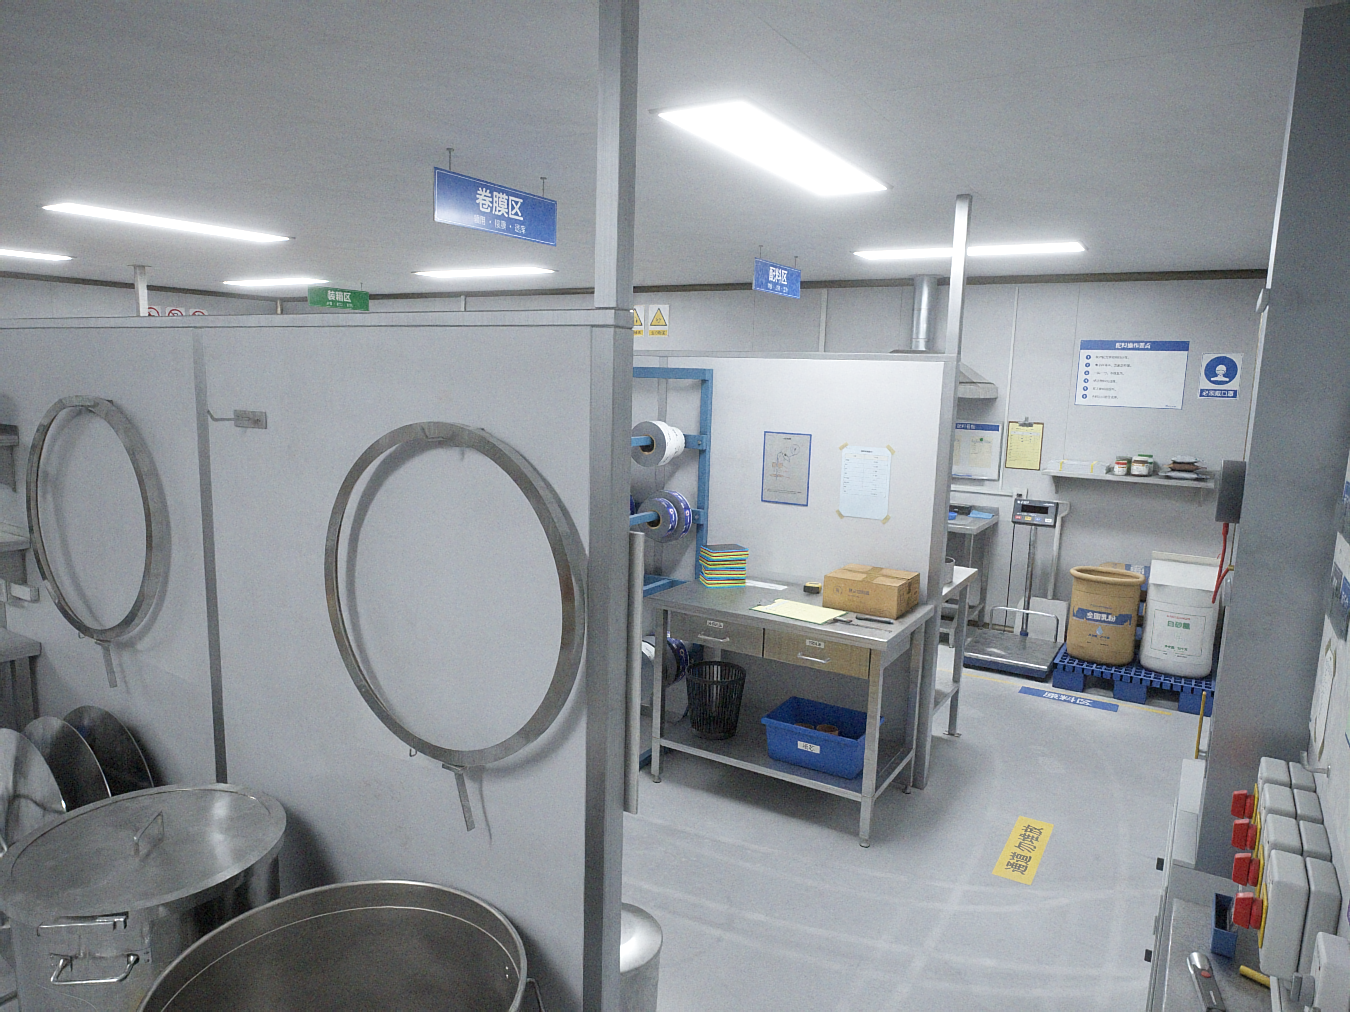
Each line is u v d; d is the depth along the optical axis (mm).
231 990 1736
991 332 5964
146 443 2317
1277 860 1215
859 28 1796
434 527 1790
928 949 2664
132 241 5408
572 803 1682
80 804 2351
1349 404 1509
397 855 1974
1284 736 1615
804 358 3758
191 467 2220
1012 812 3535
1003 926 2787
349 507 1920
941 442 3499
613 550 1571
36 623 2778
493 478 1690
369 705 1859
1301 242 1517
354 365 1858
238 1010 1755
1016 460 5971
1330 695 1342
